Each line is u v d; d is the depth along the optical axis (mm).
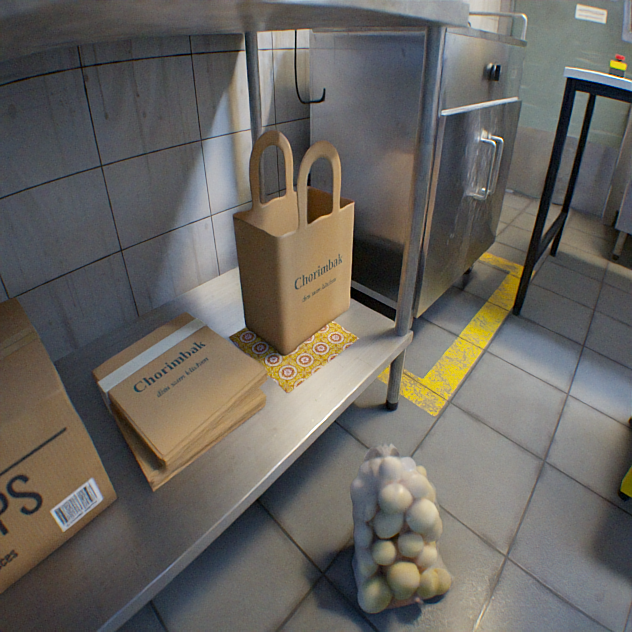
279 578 740
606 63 1972
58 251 847
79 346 961
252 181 852
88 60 758
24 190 747
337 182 831
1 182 704
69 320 919
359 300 1548
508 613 672
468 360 1258
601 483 877
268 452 687
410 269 862
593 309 1496
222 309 1051
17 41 346
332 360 883
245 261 866
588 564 726
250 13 441
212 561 763
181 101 962
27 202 760
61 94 741
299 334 908
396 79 956
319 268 884
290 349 894
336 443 1002
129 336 955
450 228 1165
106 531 561
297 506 864
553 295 1580
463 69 940
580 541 769
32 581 485
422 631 659
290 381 828
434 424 1049
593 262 1835
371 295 1301
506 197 2593
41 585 483
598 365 1225
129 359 795
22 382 484
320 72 1120
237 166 1170
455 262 1307
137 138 907
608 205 2216
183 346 832
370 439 1011
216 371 773
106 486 579
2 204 720
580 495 857
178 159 1013
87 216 875
